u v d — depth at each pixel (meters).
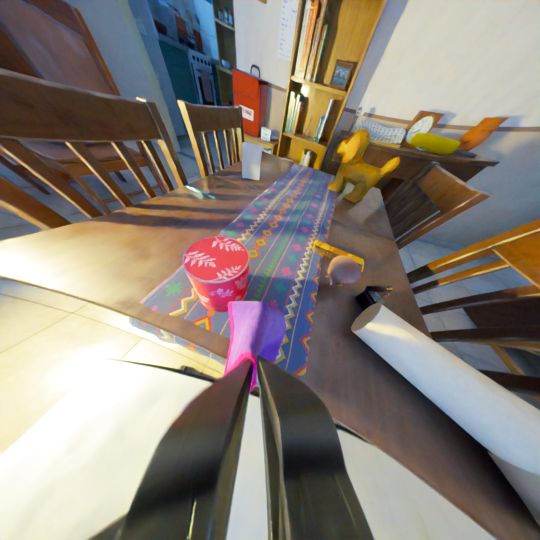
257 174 0.700
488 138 1.510
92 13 1.946
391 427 0.238
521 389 0.319
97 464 0.297
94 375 0.352
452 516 0.345
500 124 1.462
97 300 0.270
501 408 0.217
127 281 0.298
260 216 0.525
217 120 0.736
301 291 0.353
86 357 0.792
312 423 0.052
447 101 1.435
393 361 0.256
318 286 0.376
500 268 0.410
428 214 0.622
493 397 0.220
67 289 0.276
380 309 0.270
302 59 1.373
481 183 1.683
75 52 1.113
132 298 0.280
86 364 0.778
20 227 1.179
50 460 0.299
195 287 0.231
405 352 0.243
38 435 0.311
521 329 0.344
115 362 0.366
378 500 0.328
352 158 0.692
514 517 0.227
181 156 2.502
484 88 1.383
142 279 0.305
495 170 1.615
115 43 2.001
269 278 0.362
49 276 0.286
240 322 0.169
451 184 0.604
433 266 0.522
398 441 0.232
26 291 0.940
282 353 0.262
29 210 0.362
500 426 0.215
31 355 0.787
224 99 3.581
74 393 0.337
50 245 0.322
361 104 1.536
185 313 0.277
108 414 0.324
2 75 0.333
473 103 1.423
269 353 0.256
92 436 0.311
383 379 0.273
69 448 0.304
